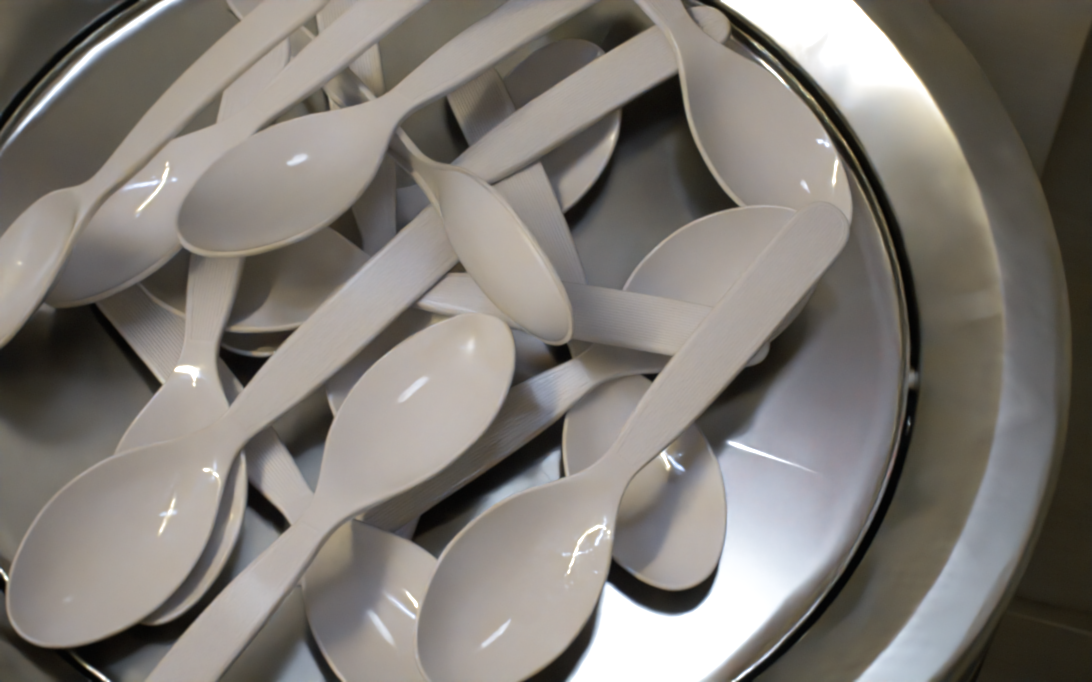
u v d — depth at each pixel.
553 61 0.738
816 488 0.692
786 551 0.684
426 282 0.688
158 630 0.667
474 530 0.659
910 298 0.720
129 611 0.659
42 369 0.697
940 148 0.722
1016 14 0.828
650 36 0.732
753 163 0.728
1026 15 0.827
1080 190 0.904
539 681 0.666
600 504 0.665
